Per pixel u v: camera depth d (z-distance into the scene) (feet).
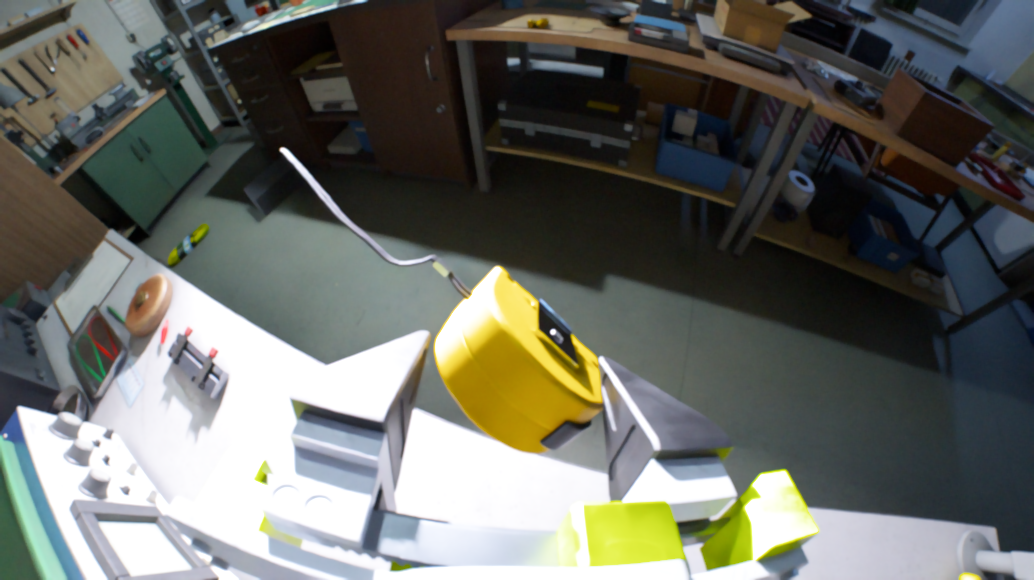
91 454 0.615
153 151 5.198
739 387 3.560
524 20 3.102
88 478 0.520
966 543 0.542
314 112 5.084
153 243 5.617
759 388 3.522
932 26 4.729
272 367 1.147
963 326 3.167
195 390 1.083
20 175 1.326
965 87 4.672
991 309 2.678
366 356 0.334
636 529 0.189
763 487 0.247
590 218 4.991
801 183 4.439
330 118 4.890
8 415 0.735
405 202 5.365
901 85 1.948
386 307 4.354
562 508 0.891
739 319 4.025
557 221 4.981
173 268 5.076
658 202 5.140
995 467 2.236
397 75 3.814
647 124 4.949
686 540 0.256
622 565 0.165
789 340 3.804
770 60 2.485
